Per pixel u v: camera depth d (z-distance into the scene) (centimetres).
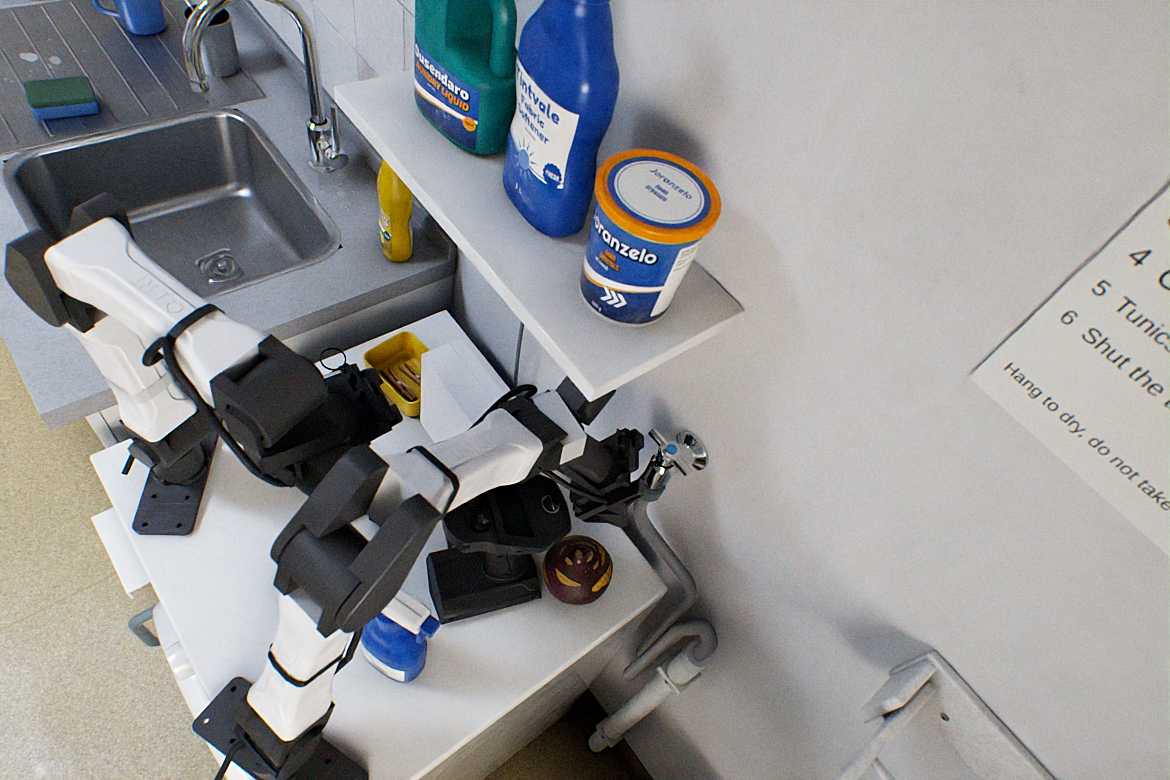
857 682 86.3
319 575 57.0
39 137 120.0
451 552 97.7
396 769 84.3
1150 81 41.0
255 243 137.2
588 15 57.9
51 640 159.7
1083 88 43.6
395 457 60.6
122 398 81.8
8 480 177.1
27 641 158.7
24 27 134.5
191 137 131.8
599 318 69.4
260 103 135.8
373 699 88.0
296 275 114.6
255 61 142.5
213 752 99.6
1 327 99.6
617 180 61.6
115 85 130.5
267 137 130.7
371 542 56.4
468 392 94.7
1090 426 51.5
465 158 78.7
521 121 68.6
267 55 144.3
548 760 165.5
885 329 62.0
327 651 64.4
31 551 169.1
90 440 186.7
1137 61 41.1
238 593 91.8
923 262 56.6
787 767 108.6
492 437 69.8
